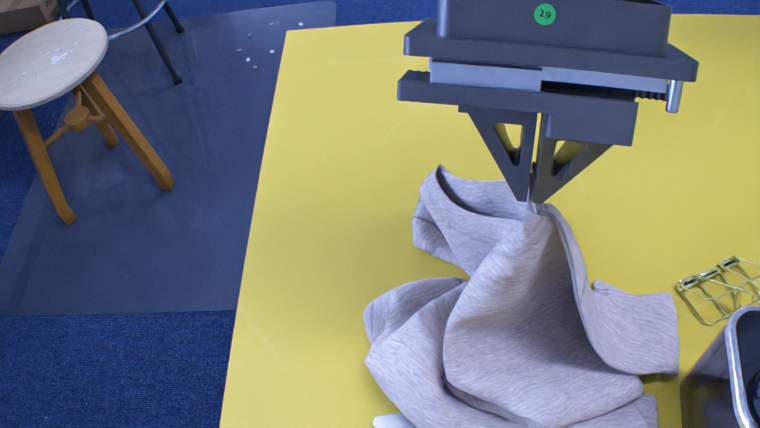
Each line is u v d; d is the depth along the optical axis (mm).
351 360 368
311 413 350
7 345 1394
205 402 1263
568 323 352
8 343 1397
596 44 207
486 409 324
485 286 292
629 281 378
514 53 211
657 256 386
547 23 208
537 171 249
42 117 1912
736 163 424
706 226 395
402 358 330
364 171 458
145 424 1243
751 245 381
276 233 432
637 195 417
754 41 506
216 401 1262
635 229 401
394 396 329
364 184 450
